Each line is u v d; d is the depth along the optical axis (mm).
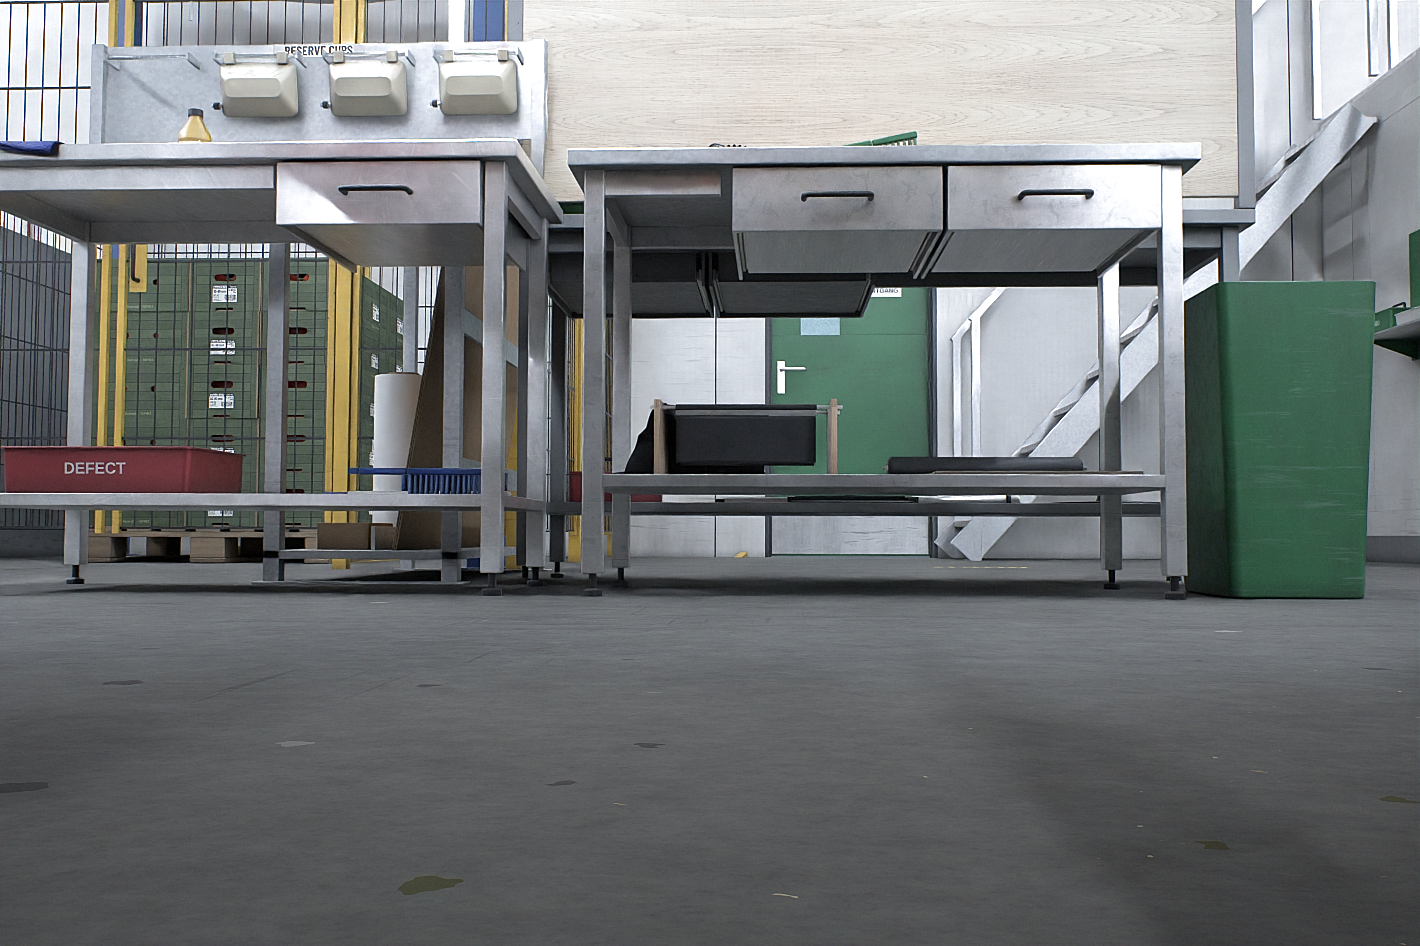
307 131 3360
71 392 3295
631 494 3242
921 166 2706
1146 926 428
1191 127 3312
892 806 616
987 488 2754
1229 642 1582
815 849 531
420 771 703
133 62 3390
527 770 707
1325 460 2701
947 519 7612
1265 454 2706
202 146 2764
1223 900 459
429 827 569
